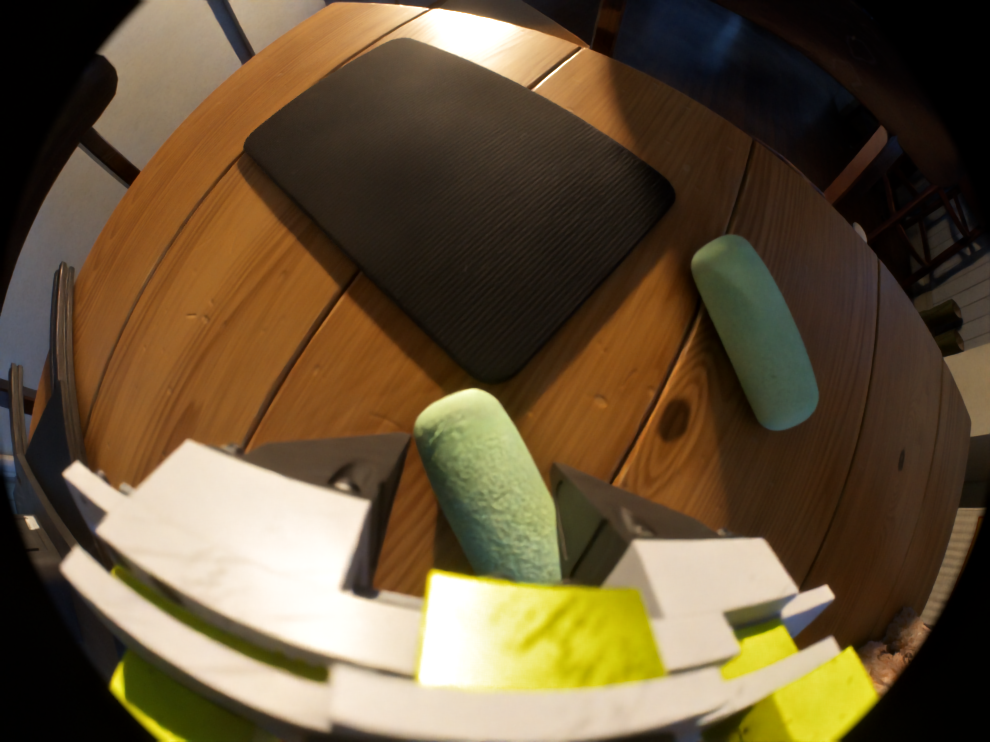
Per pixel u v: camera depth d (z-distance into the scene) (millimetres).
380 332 152
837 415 146
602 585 71
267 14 549
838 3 97
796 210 173
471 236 157
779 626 51
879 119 167
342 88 181
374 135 170
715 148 180
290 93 188
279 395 145
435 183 163
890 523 130
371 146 169
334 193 162
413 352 150
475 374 144
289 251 160
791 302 159
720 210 169
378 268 153
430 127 171
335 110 176
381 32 204
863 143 1104
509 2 1035
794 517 135
